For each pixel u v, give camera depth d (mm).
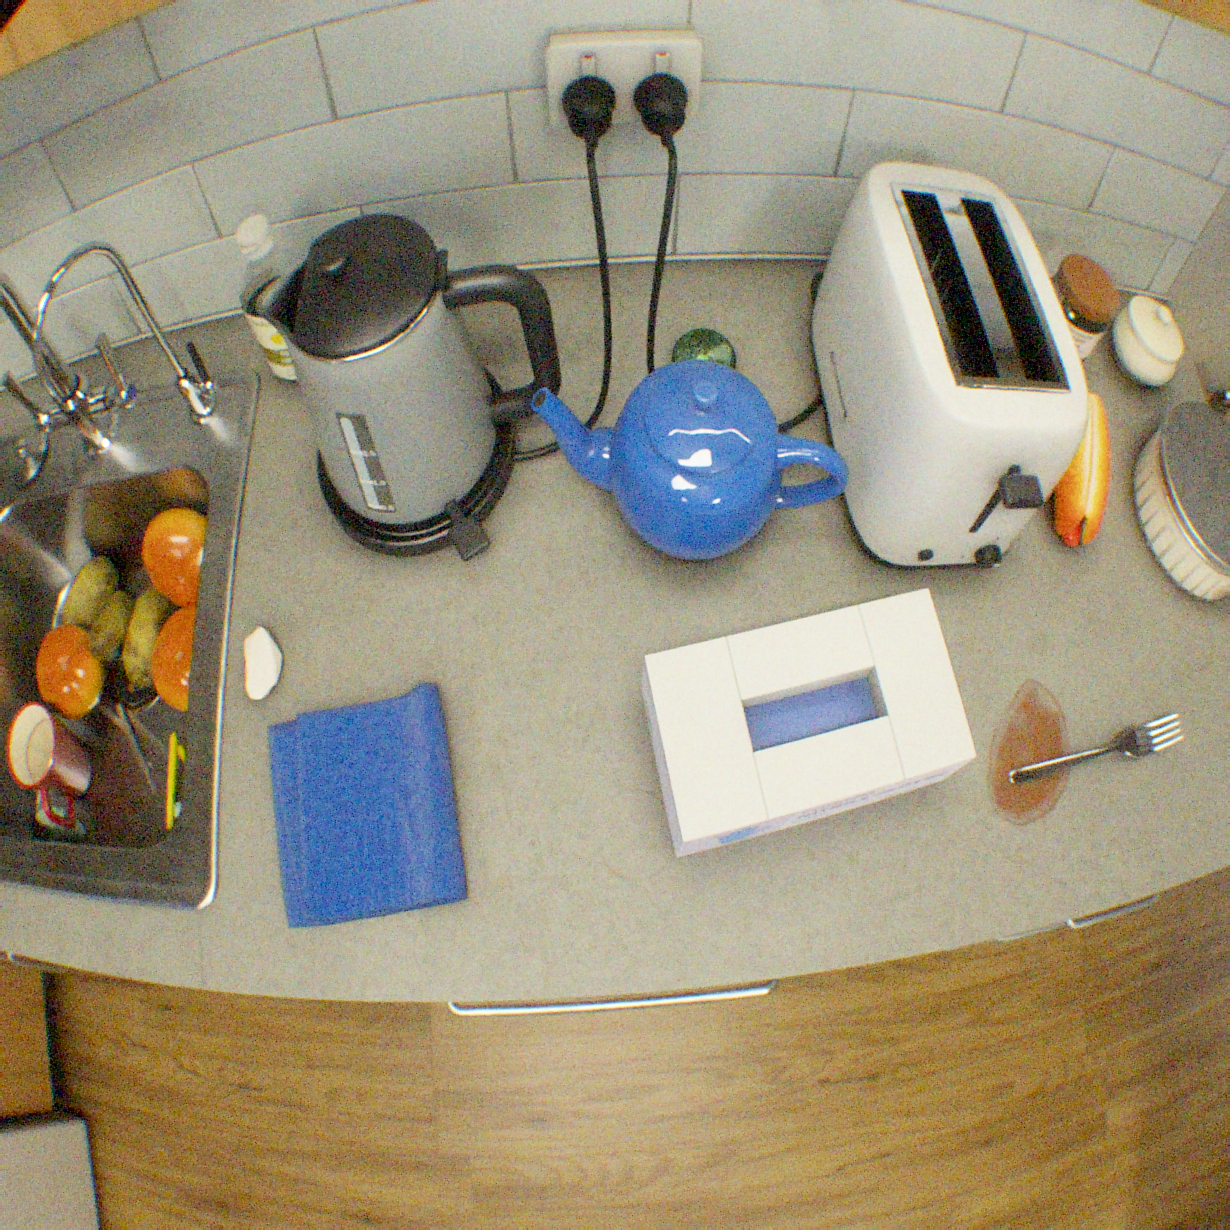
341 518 694
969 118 643
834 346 696
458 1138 1342
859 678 622
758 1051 1401
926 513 615
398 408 571
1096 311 680
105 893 602
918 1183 1309
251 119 584
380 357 529
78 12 195
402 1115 1351
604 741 660
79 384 700
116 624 780
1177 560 686
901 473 602
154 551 760
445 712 665
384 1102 1357
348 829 628
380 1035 1398
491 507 715
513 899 620
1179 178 654
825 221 777
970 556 680
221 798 638
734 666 600
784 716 613
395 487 638
